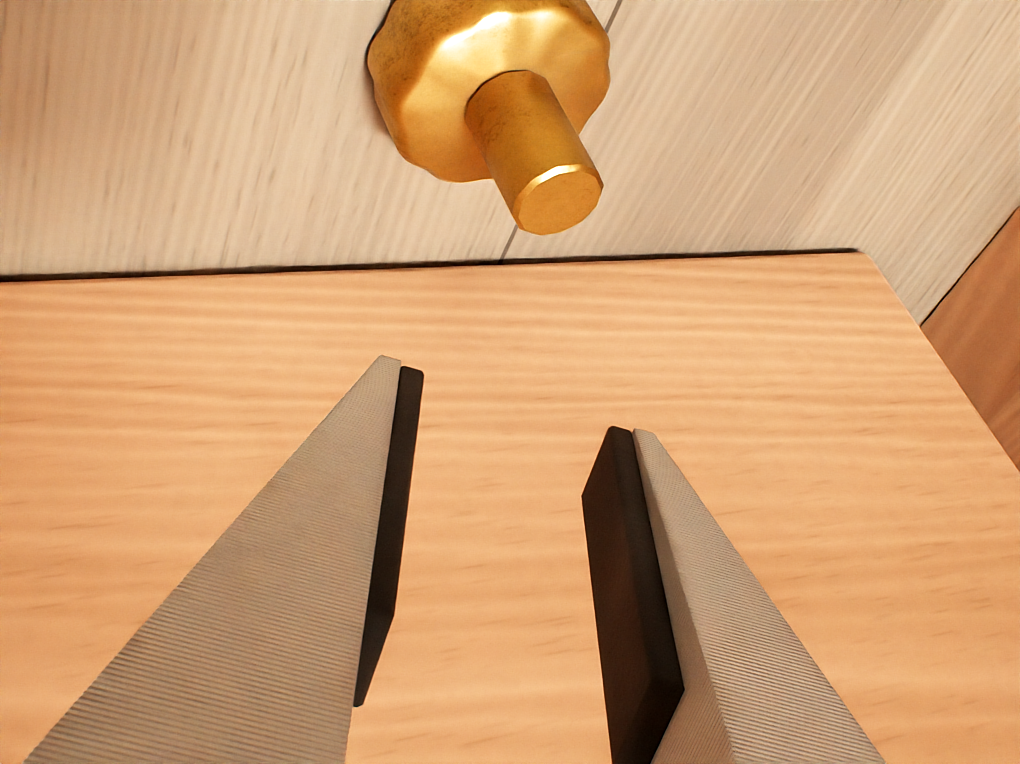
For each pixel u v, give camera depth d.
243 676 0.057
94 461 0.209
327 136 0.232
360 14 0.213
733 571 0.083
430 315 0.255
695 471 0.251
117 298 0.232
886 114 0.285
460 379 0.247
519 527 0.228
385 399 0.091
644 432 0.102
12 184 0.215
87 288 0.232
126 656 0.056
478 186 0.256
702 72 0.253
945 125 0.296
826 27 0.256
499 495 0.231
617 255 0.291
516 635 0.213
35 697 0.181
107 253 0.235
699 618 0.076
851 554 0.251
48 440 0.208
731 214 0.294
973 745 0.230
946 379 0.297
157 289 0.237
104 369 0.221
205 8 0.202
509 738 0.201
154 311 0.233
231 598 0.062
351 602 0.065
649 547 0.086
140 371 0.223
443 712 0.200
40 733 0.178
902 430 0.280
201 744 0.052
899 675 0.235
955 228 0.333
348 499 0.076
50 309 0.226
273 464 0.220
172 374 0.225
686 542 0.085
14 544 0.195
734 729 0.066
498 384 0.249
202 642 0.058
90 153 0.216
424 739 0.196
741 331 0.284
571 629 0.218
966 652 0.244
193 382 0.226
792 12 0.249
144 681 0.055
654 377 0.265
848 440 0.272
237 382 0.229
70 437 0.210
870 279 0.313
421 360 0.247
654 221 0.286
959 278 0.355
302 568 0.067
